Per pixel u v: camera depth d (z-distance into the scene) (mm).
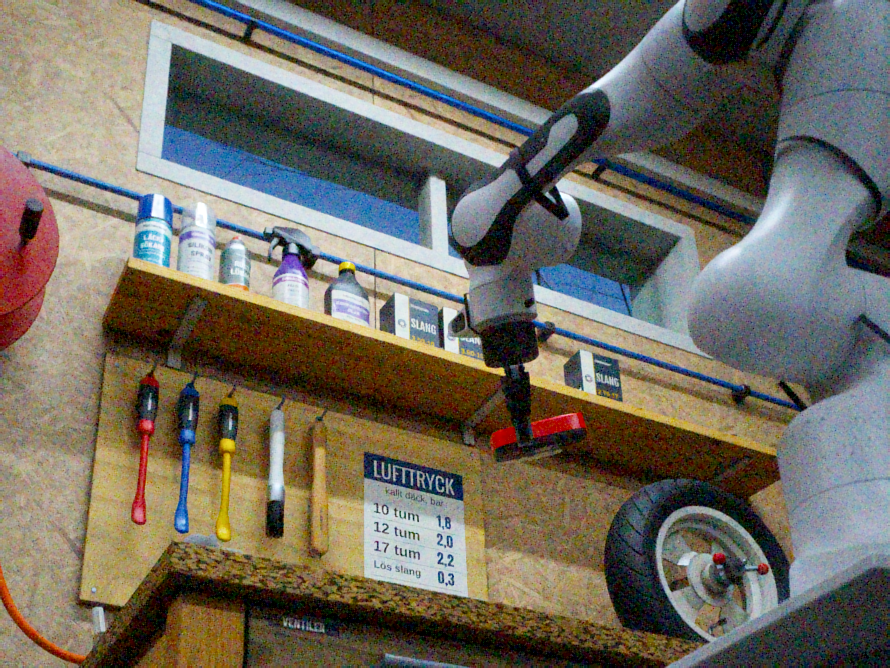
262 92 2304
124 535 1736
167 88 2295
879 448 882
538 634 1219
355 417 2029
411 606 1157
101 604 1681
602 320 2459
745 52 1028
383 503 1984
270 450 1873
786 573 2010
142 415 1777
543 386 2047
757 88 1096
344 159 2475
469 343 2059
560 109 1246
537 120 2564
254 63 2272
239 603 1103
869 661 801
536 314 1476
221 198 2103
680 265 2694
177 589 1089
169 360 1905
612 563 1892
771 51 1010
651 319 2764
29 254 1649
